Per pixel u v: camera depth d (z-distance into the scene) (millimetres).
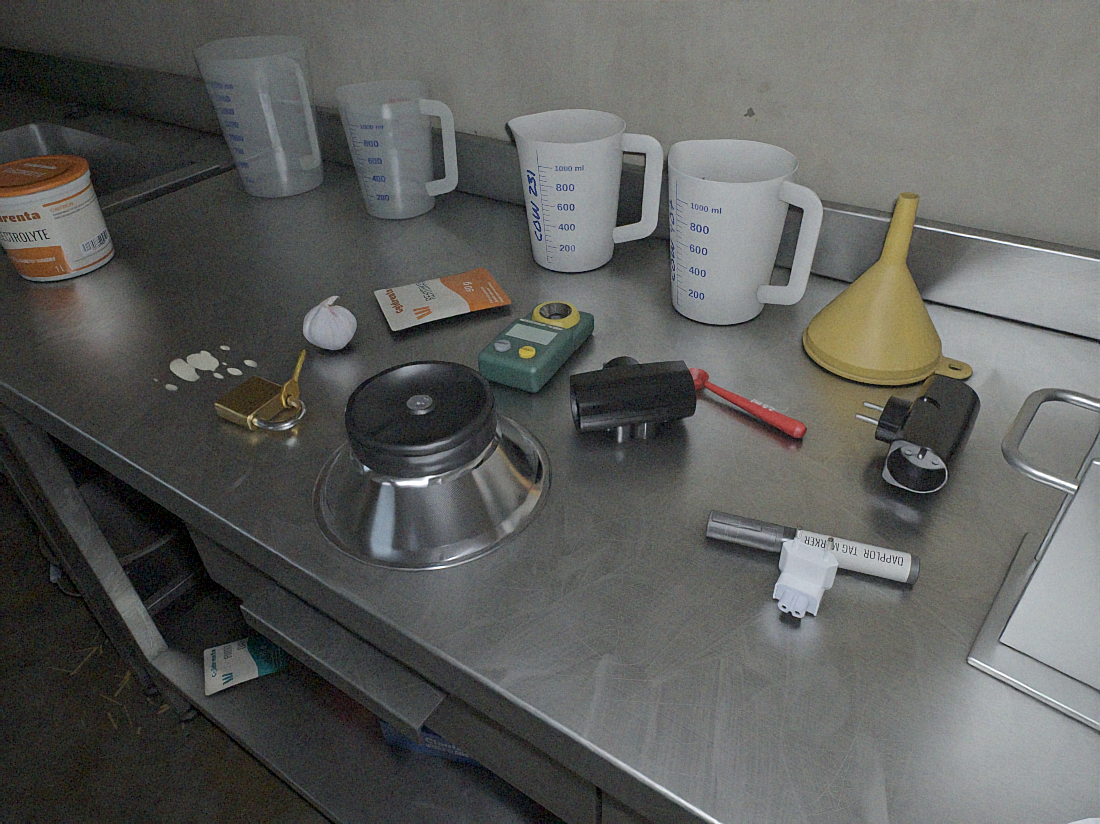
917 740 411
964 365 680
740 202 672
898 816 380
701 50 801
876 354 662
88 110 1489
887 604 483
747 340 738
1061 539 394
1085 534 384
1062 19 620
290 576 545
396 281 867
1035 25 632
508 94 969
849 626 471
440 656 467
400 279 871
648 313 787
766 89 783
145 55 1377
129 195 1106
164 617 1552
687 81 827
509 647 468
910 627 468
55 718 1434
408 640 482
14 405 744
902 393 660
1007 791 388
